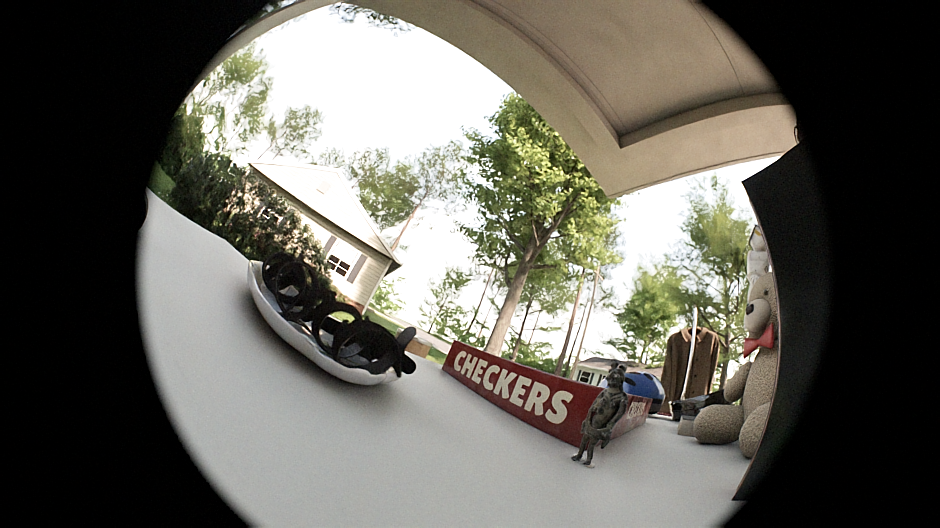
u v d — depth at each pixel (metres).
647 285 21.508
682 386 1.024
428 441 0.077
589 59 0.807
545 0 0.470
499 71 1.141
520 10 0.599
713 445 0.087
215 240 0.116
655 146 1.010
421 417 0.103
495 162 5.399
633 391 0.442
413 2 0.562
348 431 0.054
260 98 11.518
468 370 0.264
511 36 0.726
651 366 15.752
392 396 0.114
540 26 0.691
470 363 0.269
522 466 0.077
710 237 8.101
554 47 0.817
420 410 0.113
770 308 0.084
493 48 0.957
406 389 0.142
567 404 0.149
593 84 0.977
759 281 0.115
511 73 1.132
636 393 0.431
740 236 6.202
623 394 0.100
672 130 0.826
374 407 0.087
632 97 0.914
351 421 0.062
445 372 0.298
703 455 0.070
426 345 2.085
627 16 0.350
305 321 0.129
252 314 0.082
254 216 1.849
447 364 0.306
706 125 0.613
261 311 0.080
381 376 0.101
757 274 0.282
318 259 2.611
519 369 0.208
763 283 0.104
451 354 0.312
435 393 0.166
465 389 0.233
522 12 0.612
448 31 0.855
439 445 0.077
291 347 0.089
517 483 0.060
